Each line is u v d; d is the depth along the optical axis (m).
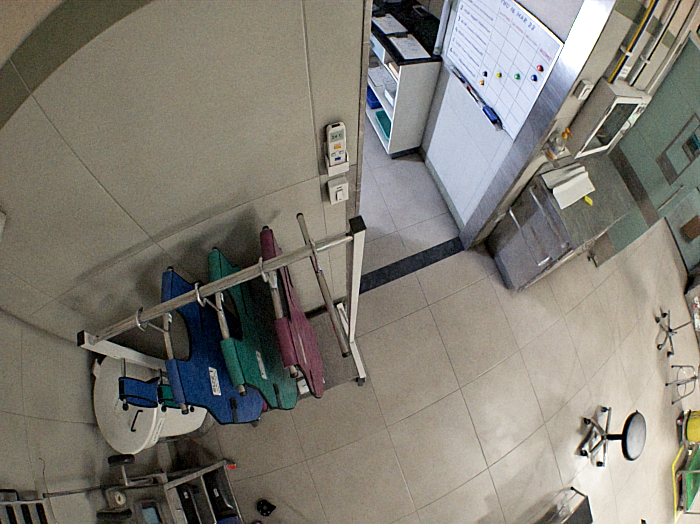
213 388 0.881
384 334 2.017
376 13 1.962
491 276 2.202
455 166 2.123
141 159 0.542
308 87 0.610
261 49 0.484
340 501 1.590
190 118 0.534
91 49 0.286
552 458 1.658
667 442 1.526
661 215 1.397
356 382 1.891
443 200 2.448
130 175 0.556
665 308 2.117
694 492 0.998
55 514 0.436
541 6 0.877
